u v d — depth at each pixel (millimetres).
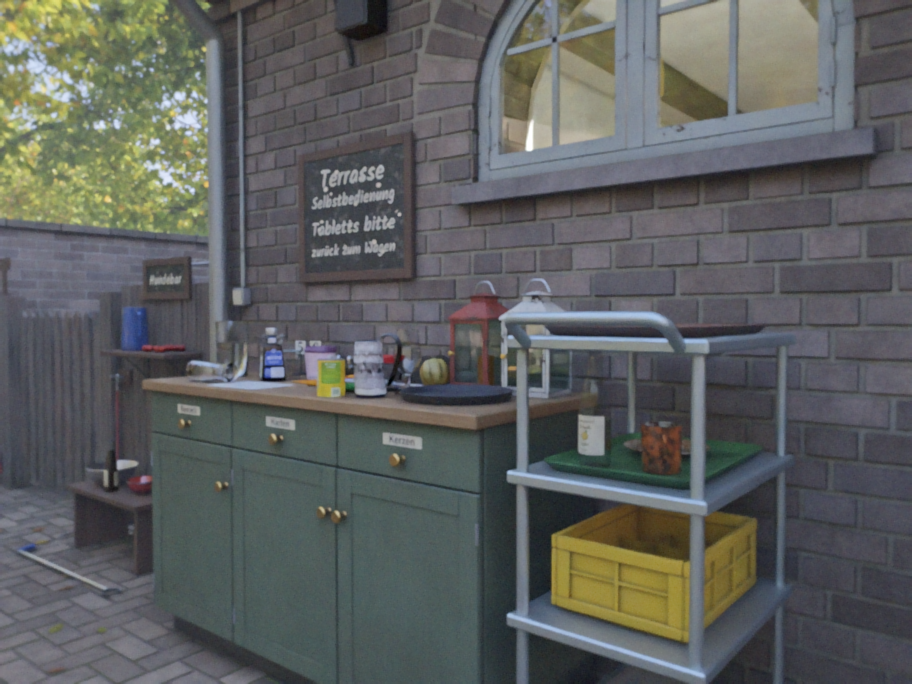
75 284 6033
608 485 1402
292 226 2973
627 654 1369
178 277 3521
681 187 1949
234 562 2284
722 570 1532
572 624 1488
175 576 2509
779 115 1819
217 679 2289
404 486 1821
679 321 1964
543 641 1904
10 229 5650
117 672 2327
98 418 4132
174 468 2496
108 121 23543
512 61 2479
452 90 2431
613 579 1482
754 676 1862
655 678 1857
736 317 1868
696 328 1345
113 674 2314
